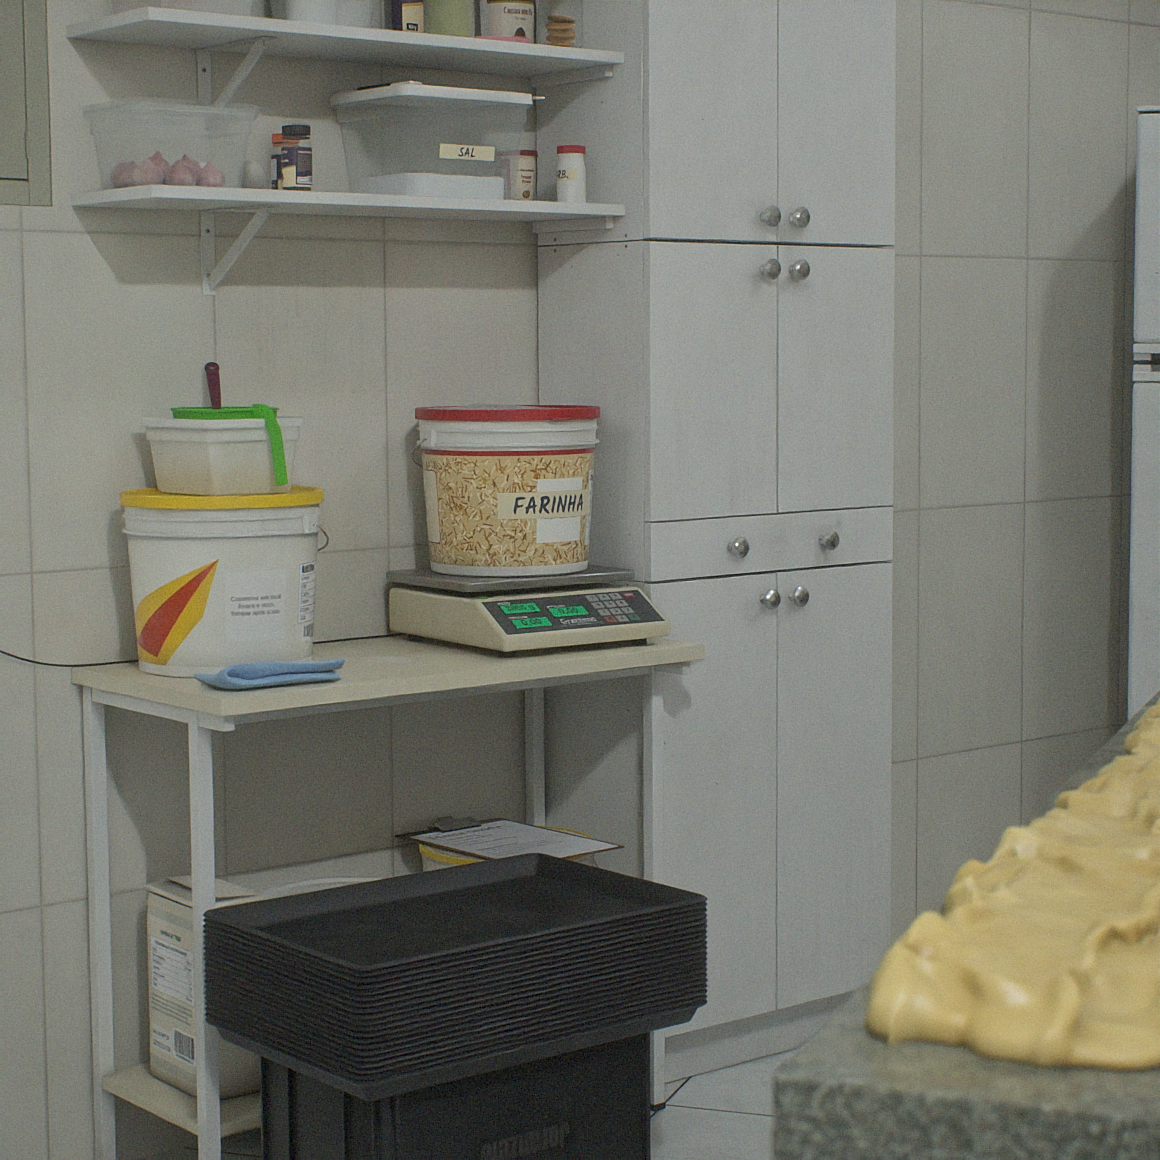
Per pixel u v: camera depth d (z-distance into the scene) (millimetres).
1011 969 1560
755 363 4080
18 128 3521
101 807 3642
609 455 4023
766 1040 4288
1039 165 4984
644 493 3964
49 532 3598
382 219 3942
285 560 3510
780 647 4166
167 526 3468
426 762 4079
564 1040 3277
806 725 4221
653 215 3910
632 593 3891
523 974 3210
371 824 4015
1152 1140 1360
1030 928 1679
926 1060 1472
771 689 4160
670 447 3970
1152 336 4680
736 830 4130
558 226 4062
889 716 4357
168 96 3674
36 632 3596
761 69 4040
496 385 4117
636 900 3524
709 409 4020
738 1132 3880
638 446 3963
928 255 4787
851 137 4189
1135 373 4698
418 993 3099
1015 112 4924
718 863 4108
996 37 4870
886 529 4317
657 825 3944
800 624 4194
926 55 4743
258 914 3401
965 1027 1499
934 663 4885
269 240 3807
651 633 3831
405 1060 3094
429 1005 3109
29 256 3545
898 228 4727
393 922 3412
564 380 4104
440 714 4091
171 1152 3802
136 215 3653
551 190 4097
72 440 3611
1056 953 1610
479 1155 3250
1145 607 4734
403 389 3993
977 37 4834
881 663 4333
